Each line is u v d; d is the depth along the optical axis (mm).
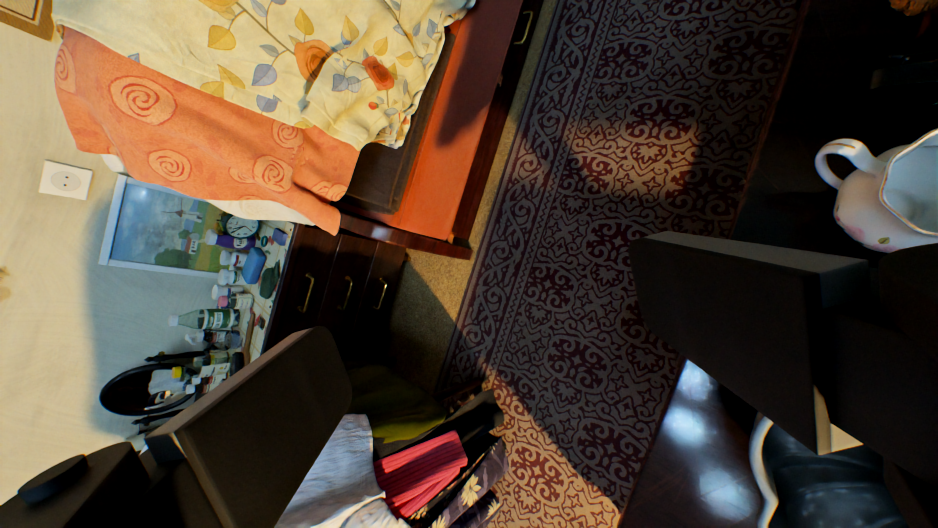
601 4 979
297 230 838
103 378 900
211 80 431
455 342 1145
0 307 706
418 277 1296
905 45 233
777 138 274
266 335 859
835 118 253
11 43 617
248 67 453
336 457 494
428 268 1271
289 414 54
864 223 206
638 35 904
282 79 487
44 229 732
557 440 900
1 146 646
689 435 285
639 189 857
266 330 862
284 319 893
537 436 934
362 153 834
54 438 843
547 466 906
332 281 988
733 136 748
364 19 523
